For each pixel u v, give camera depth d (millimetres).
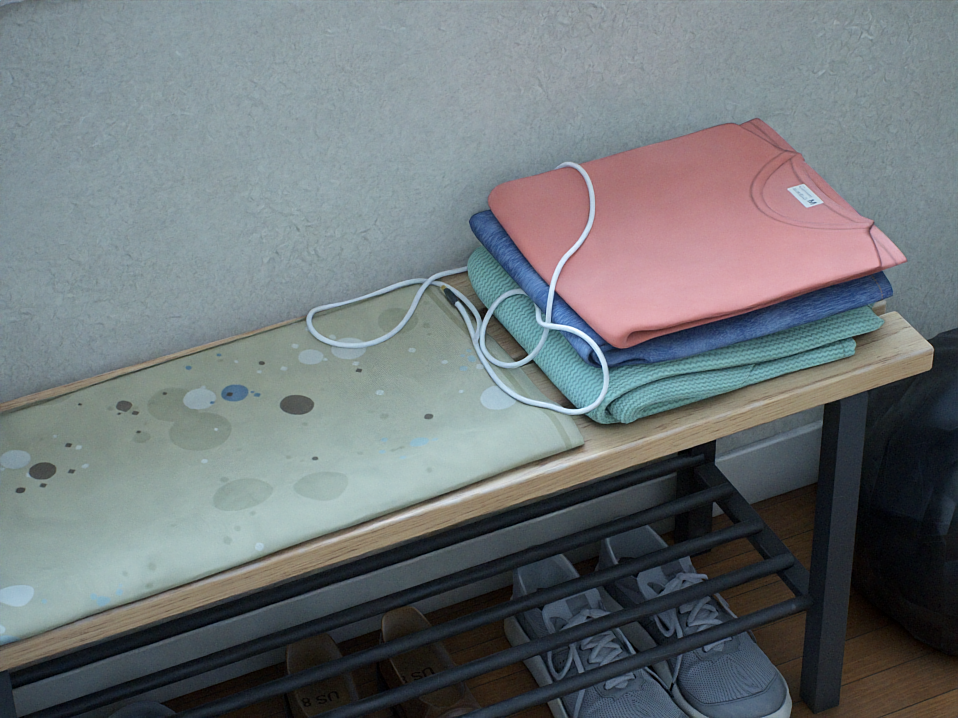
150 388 2397
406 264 2552
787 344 2404
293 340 2454
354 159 2451
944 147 2799
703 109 2613
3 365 2402
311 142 2418
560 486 2331
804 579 2673
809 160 2719
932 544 2682
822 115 2691
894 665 2762
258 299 2494
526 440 2319
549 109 2523
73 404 2380
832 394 2426
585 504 2843
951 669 2757
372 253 2525
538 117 2523
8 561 2213
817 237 2425
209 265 2444
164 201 2380
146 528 2244
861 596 2847
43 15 2216
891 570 2732
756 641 2792
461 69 2448
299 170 2429
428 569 2789
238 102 2356
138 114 2315
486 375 2408
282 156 2412
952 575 2688
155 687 2546
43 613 2152
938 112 2765
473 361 2425
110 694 2527
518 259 2416
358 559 2751
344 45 2373
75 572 2186
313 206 2460
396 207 2506
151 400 2384
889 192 2800
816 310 2385
